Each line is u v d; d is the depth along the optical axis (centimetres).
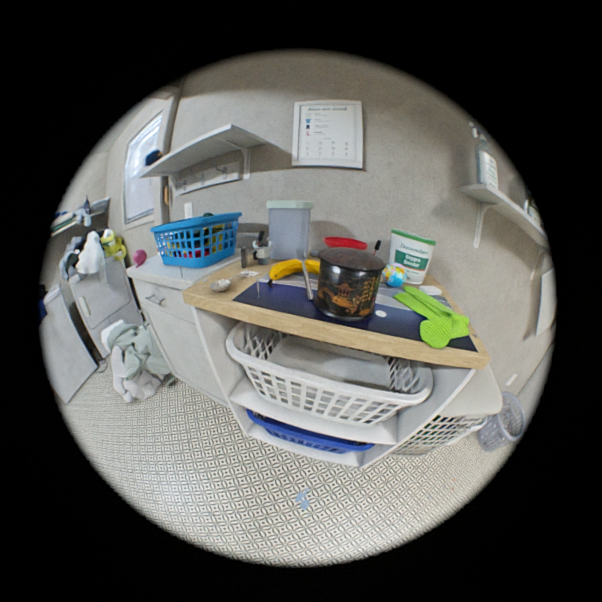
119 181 86.5
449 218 46.1
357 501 50.6
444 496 33.9
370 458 59.9
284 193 64.1
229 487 56.3
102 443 42.5
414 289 42.4
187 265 56.4
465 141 24.2
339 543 27.3
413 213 51.6
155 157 45.7
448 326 25.4
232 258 65.2
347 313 29.5
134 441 59.7
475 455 47.8
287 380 46.0
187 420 87.4
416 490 46.7
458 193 39.3
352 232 63.8
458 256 51.0
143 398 89.9
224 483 57.8
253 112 45.7
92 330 93.0
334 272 27.3
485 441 48.4
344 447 56.1
